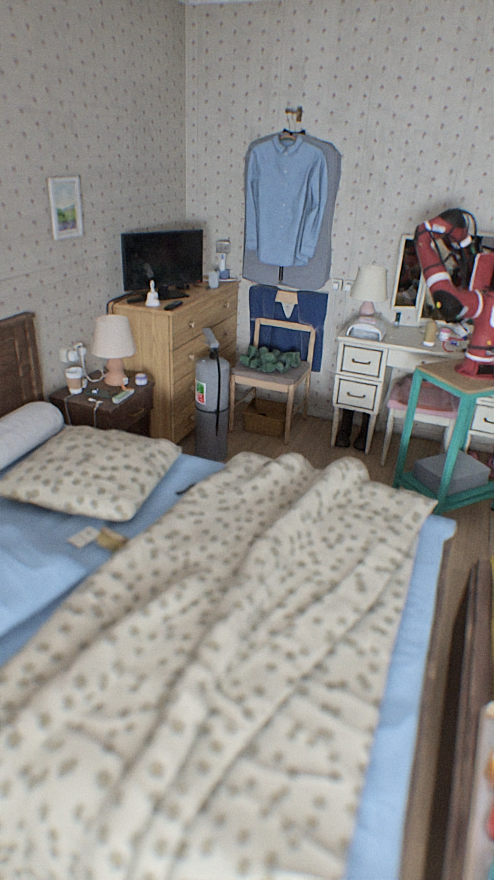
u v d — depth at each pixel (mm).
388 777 1218
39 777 1136
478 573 1910
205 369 3117
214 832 1075
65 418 2852
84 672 1300
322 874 1019
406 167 3123
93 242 2907
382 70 2965
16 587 1553
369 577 1701
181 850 1055
